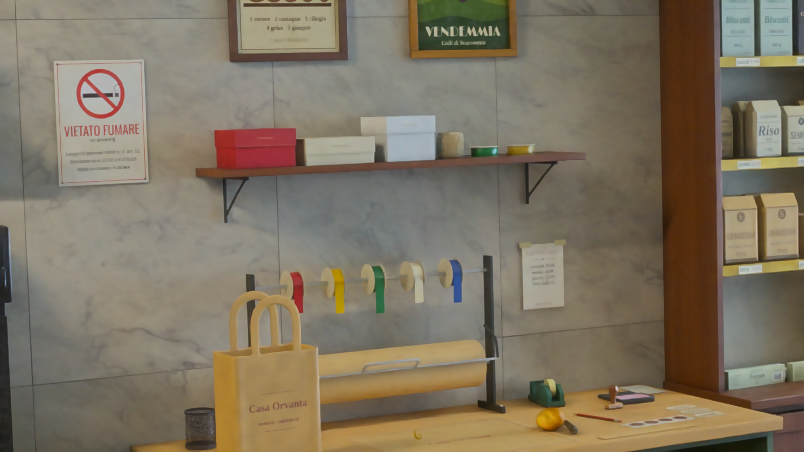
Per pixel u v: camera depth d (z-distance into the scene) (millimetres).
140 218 4573
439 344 4852
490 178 5045
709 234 5119
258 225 4726
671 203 5278
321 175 4802
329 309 4837
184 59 4602
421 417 4874
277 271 4760
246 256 4716
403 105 4904
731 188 5423
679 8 5180
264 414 4132
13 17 4389
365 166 4636
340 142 4610
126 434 4591
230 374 4098
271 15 4695
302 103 4763
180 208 4622
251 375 4109
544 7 5094
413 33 4882
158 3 4560
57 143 4455
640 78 5262
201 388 4679
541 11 5090
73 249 4496
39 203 4448
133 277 4574
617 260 5264
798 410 5598
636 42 5247
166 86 4584
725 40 5090
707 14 5062
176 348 4640
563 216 5167
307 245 4795
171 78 4589
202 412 4579
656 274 5332
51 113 4448
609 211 5240
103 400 4557
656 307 5339
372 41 4848
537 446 4433
